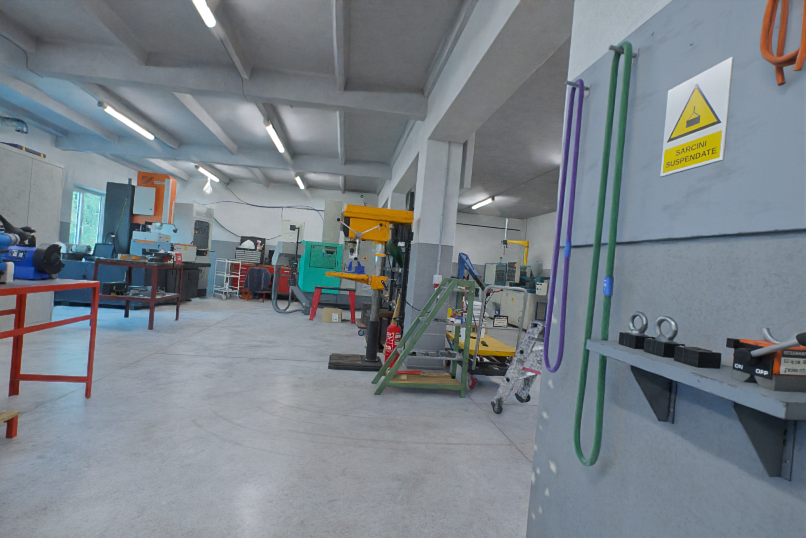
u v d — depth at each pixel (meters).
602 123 1.134
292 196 9.697
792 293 0.633
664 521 0.832
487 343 3.789
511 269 8.130
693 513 0.768
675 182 0.861
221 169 8.479
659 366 0.706
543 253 9.366
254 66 3.807
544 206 8.499
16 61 3.504
